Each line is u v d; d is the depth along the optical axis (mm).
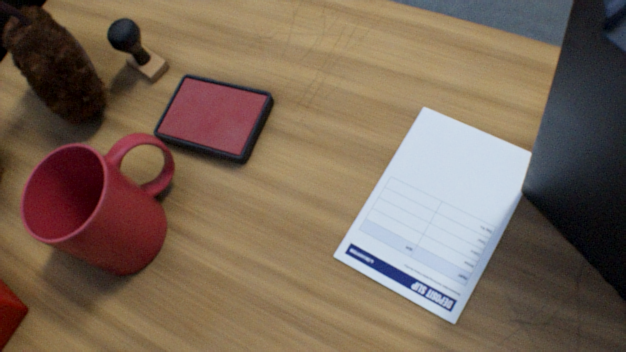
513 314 368
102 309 446
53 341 443
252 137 467
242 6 555
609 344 342
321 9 528
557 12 1308
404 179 429
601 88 233
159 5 588
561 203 349
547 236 385
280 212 445
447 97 453
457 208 409
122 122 527
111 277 457
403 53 483
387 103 465
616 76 218
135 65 540
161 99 527
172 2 584
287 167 461
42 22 462
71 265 472
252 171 468
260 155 473
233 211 456
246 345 404
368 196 433
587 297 359
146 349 421
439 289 386
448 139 435
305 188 449
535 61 448
